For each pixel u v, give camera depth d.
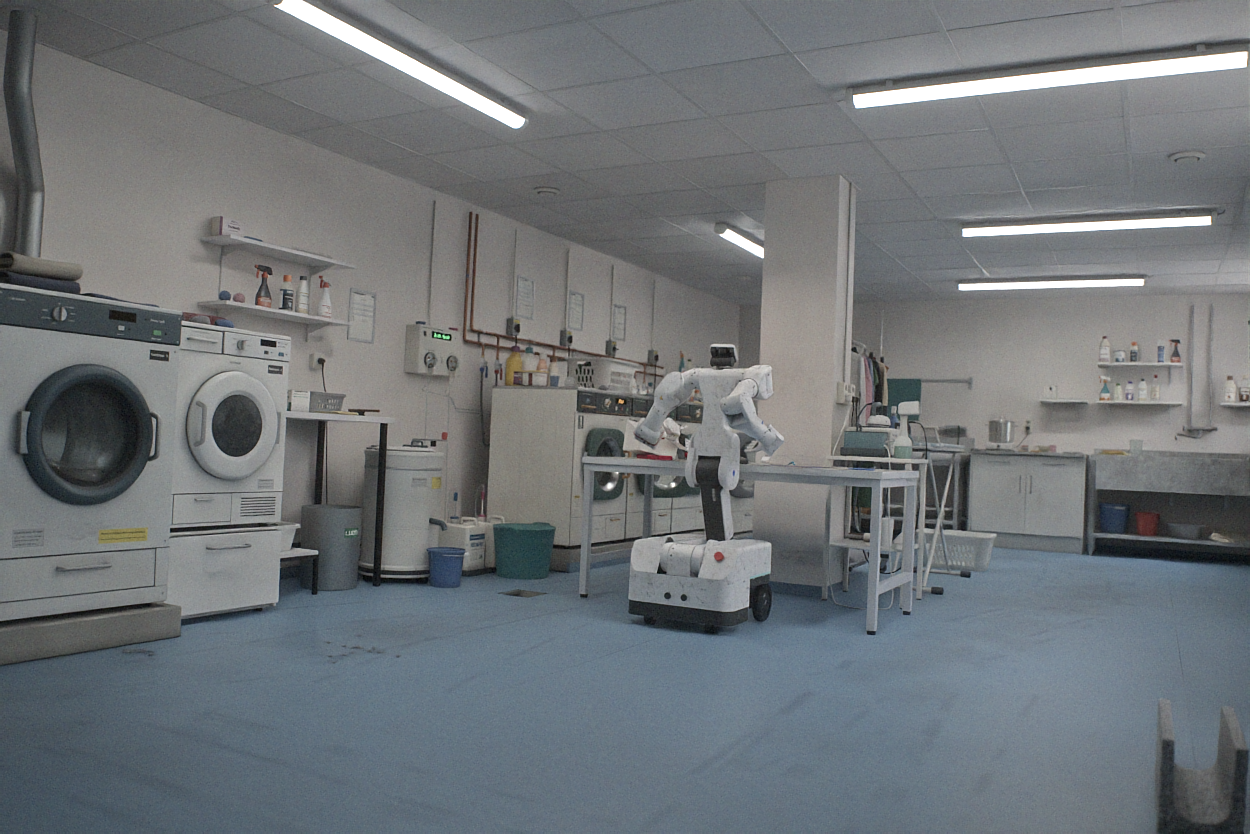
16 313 3.170
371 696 3.031
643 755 2.579
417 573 5.376
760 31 3.712
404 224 6.110
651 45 3.895
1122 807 2.286
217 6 3.654
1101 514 8.790
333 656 3.545
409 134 5.195
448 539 5.881
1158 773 2.241
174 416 3.724
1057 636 4.554
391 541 5.342
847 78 4.142
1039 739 2.846
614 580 5.882
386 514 5.349
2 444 3.144
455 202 6.545
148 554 3.633
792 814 2.193
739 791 2.332
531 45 3.945
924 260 7.948
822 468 4.654
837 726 2.925
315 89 4.545
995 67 3.929
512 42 3.921
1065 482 8.750
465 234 6.649
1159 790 2.128
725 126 4.845
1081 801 2.323
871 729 2.904
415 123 5.006
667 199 6.366
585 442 6.279
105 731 2.524
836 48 3.828
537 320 7.441
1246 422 8.574
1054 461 8.803
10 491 3.170
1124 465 8.494
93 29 3.890
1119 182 5.439
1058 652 4.170
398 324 6.088
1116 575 7.138
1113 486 8.528
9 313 3.150
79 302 3.366
